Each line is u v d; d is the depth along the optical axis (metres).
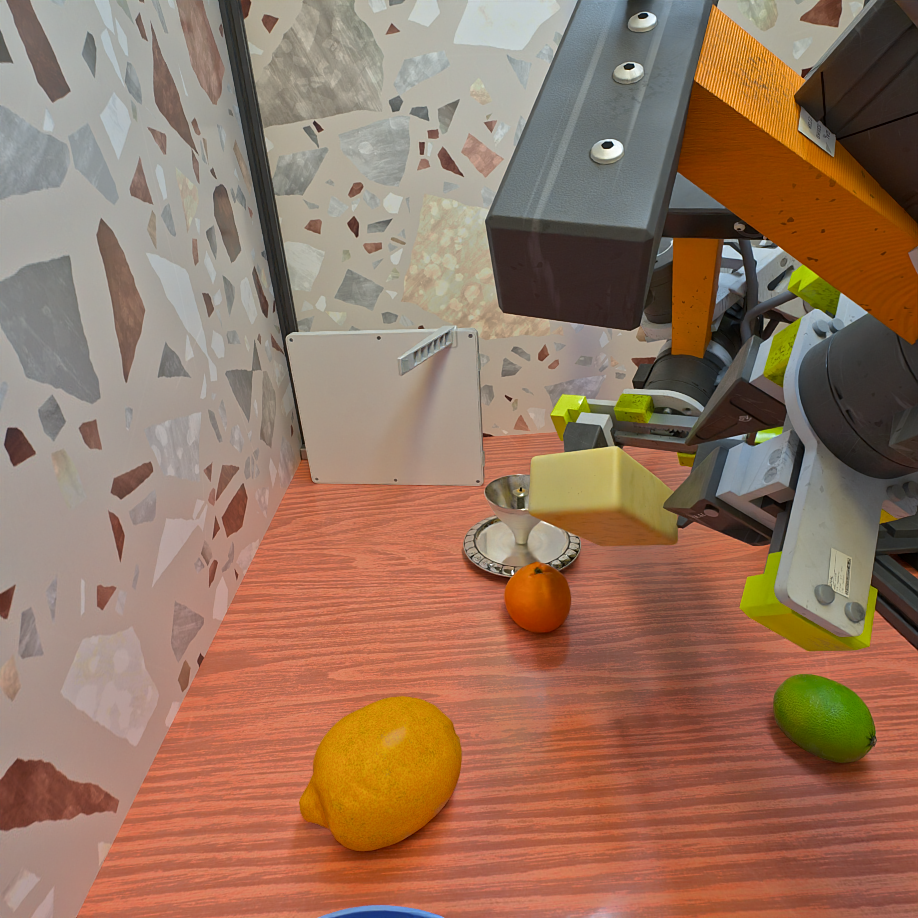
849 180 0.128
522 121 0.700
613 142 0.104
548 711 0.411
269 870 0.324
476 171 0.720
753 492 0.205
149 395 0.421
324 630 0.502
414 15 0.651
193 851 0.336
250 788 0.370
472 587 0.544
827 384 0.186
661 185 0.100
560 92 0.116
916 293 0.145
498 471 0.764
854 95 0.122
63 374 0.328
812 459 0.190
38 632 0.295
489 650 0.469
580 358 0.828
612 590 0.529
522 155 0.109
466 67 0.674
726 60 0.123
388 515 0.675
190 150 0.523
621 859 0.319
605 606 0.510
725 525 0.239
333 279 0.766
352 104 0.684
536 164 0.107
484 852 0.326
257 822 0.350
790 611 0.176
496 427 0.867
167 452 0.442
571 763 0.374
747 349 0.251
